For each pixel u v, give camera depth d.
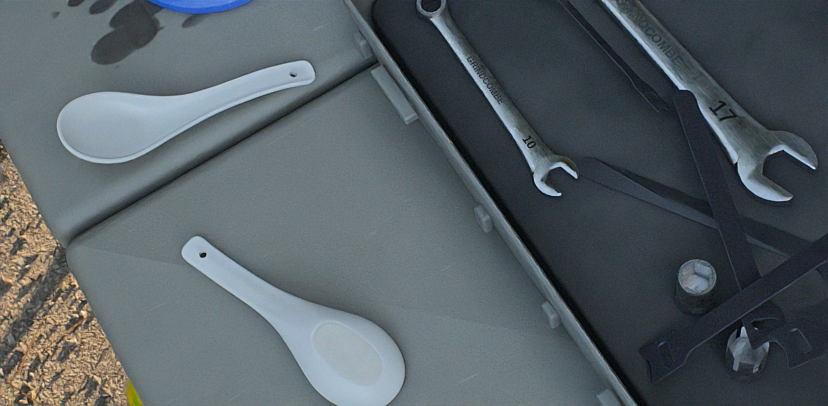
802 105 0.771
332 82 0.853
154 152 0.838
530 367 0.760
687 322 0.729
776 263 0.736
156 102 0.840
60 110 0.856
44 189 0.836
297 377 0.772
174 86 0.854
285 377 0.772
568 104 0.787
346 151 0.824
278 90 0.846
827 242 0.678
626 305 0.736
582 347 0.727
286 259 0.801
